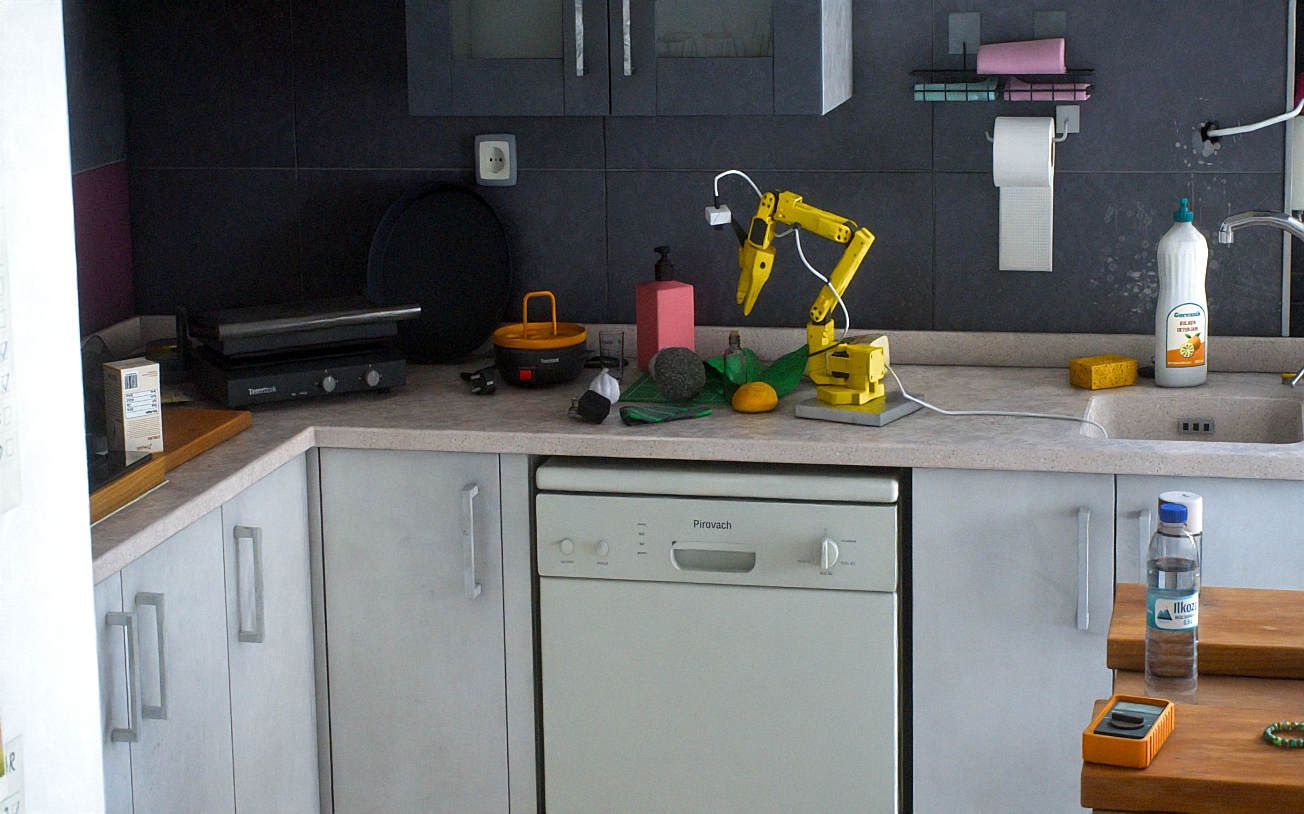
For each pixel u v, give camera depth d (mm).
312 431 4053
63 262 1528
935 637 3866
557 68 4159
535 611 4049
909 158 4358
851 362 4008
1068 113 4273
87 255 4577
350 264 4651
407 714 4112
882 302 4409
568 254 4541
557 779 4058
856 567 3873
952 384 4224
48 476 1514
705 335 4479
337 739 4151
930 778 3903
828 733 3930
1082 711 3826
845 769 3932
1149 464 3722
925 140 4346
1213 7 4190
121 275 4716
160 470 3690
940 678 3874
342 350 4261
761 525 3901
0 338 1452
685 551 3962
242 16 4630
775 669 3936
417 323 4575
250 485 3811
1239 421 4067
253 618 3881
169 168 4715
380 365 4249
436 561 4057
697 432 3930
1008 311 4355
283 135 4645
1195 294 4130
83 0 4543
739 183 4441
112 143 4668
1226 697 2985
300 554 4068
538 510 3991
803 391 4204
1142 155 4256
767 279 4455
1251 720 2786
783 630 3922
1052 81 4187
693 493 3923
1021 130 4207
